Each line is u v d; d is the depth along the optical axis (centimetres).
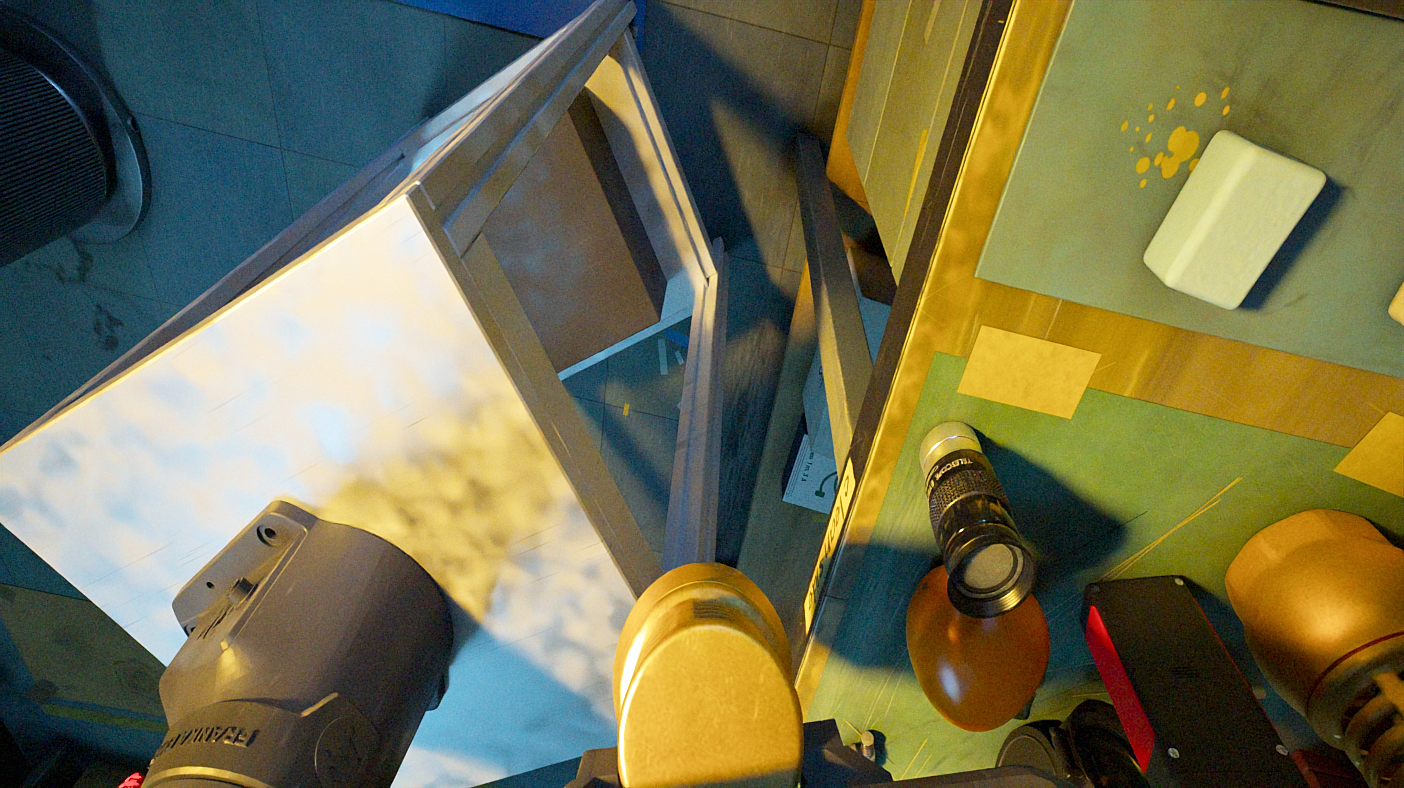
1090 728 42.5
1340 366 31.0
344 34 101.8
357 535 44.7
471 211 39.1
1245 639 39.7
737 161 106.9
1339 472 33.7
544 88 55.0
